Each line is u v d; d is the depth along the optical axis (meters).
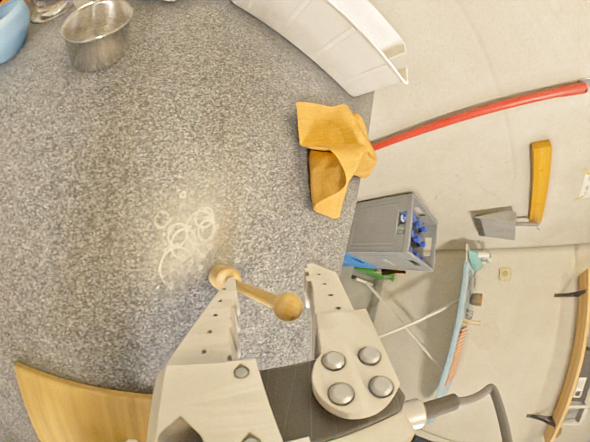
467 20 0.200
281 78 0.218
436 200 0.866
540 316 0.664
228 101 0.178
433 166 0.674
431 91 0.411
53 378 0.060
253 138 0.193
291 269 0.210
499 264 1.020
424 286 1.425
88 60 0.079
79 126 0.096
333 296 0.089
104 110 0.109
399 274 1.643
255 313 0.183
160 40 0.130
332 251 0.245
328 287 0.096
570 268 0.578
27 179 0.069
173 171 0.148
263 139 0.200
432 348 1.162
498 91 0.306
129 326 0.117
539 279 0.751
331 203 0.246
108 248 0.115
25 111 0.056
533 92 0.240
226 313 0.079
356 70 0.243
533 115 0.291
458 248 1.285
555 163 0.351
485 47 0.231
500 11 0.136
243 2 0.172
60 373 0.068
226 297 0.090
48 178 0.082
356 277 1.599
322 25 0.189
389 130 0.600
